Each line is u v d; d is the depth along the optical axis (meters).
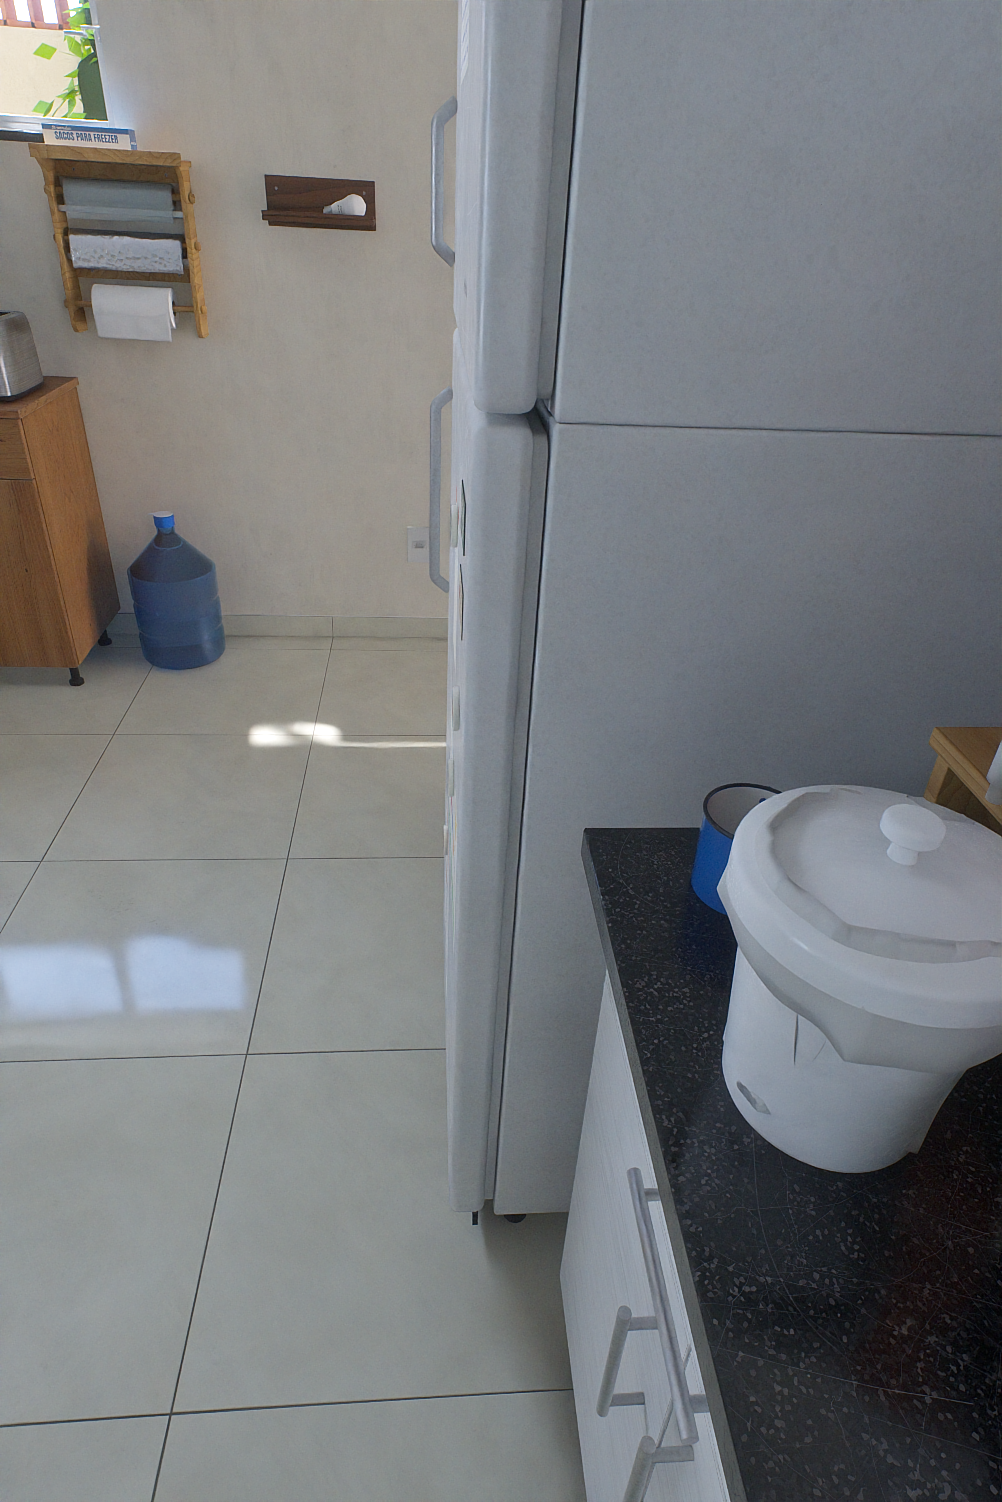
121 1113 1.549
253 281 2.585
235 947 1.891
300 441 2.831
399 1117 1.566
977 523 0.805
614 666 0.857
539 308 0.689
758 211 0.661
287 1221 1.403
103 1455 1.143
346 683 2.902
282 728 2.647
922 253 0.684
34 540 2.480
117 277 2.545
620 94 0.618
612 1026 0.888
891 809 0.482
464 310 0.873
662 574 0.809
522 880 0.995
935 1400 0.442
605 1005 0.922
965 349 0.724
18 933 1.898
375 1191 1.450
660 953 0.689
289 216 2.408
